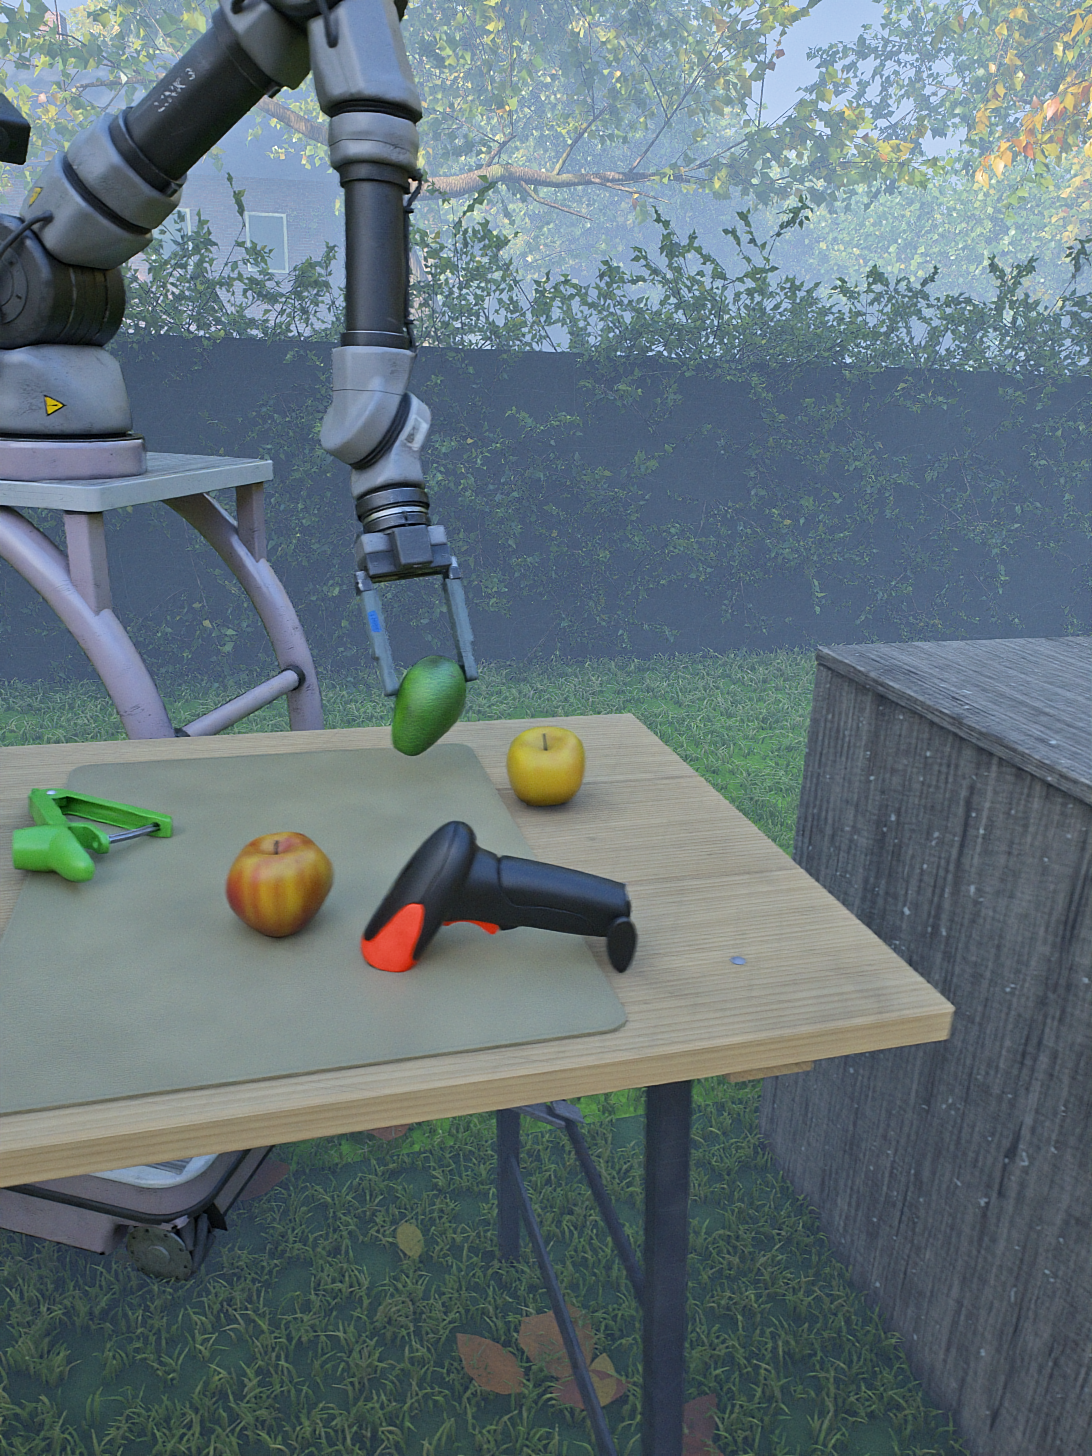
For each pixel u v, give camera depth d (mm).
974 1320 1131
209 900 743
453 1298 1311
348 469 3726
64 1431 1144
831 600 4444
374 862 809
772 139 14028
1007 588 4670
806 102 12761
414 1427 1164
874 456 4116
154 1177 1249
